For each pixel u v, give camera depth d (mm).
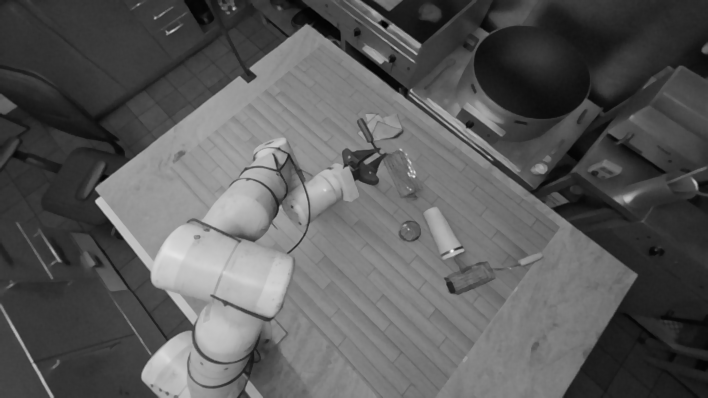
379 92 1245
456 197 1093
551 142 1434
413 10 1399
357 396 895
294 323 961
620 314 1732
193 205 1094
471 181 1113
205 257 344
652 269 1183
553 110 1208
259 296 355
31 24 1503
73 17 1634
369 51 1539
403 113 1211
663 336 1514
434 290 989
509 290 987
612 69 1372
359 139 1174
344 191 699
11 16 1459
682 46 1140
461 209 1078
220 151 1163
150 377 534
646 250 1136
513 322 957
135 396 1249
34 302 1213
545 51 1262
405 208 1081
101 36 1792
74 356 1130
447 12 1393
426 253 1028
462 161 1140
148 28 1953
